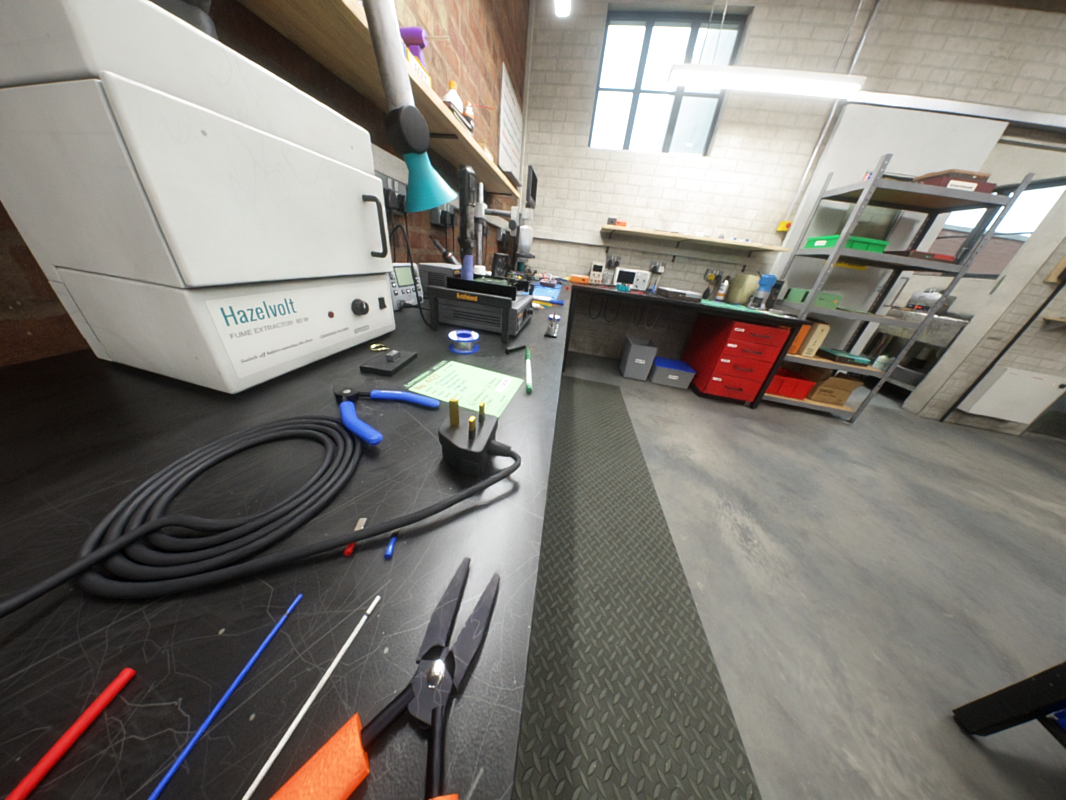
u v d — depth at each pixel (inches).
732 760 20.48
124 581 4.44
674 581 32.76
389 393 10.77
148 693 3.41
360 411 9.93
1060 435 92.13
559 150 83.65
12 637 3.56
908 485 55.82
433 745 3.28
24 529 4.83
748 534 40.24
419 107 26.04
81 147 6.30
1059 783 20.08
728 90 70.92
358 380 12.00
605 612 28.95
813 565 36.68
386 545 5.72
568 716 21.78
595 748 20.40
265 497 6.31
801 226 77.08
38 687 3.23
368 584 5.02
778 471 55.14
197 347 8.65
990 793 19.57
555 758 19.74
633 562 34.36
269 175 9.10
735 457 57.85
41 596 4.04
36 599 3.99
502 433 9.81
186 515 5.30
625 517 40.50
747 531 40.72
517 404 11.83
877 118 64.58
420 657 4.03
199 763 3.02
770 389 84.38
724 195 79.94
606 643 26.51
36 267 10.20
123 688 3.40
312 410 9.61
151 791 2.78
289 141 9.88
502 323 18.73
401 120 15.48
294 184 9.98
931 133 63.47
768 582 33.89
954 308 103.10
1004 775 20.44
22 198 7.53
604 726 21.49
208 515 5.72
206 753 3.09
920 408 93.46
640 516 40.99
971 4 55.17
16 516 5.00
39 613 3.86
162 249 7.16
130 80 5.81
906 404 97.68
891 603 32.88
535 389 13.37
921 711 23.87
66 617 3.89
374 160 26.19
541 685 23.26
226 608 4.37
